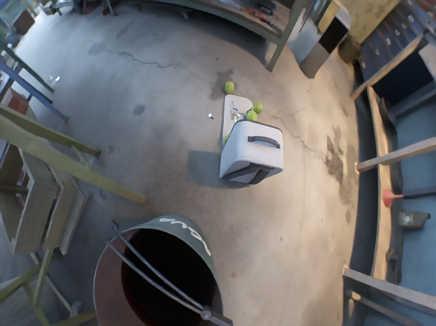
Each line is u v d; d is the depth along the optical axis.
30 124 0.233
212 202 0.687
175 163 0.734
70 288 0.542
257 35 1.016
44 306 0.418
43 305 0.415
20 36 1.670
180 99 0.829
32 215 0.221
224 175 0.614
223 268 0.608
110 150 0.755
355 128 0.807
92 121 0.808
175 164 0.733
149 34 1.014
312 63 0.803
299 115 0.813
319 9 1.054
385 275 0.320
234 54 0.935
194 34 0.996
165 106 0.818
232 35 1.000
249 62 0.917
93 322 0.502
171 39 0.983
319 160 0.734
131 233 0.387
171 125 0.787
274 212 0.667
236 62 0.913
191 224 0.508
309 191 0.688
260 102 0.755
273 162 0.384
